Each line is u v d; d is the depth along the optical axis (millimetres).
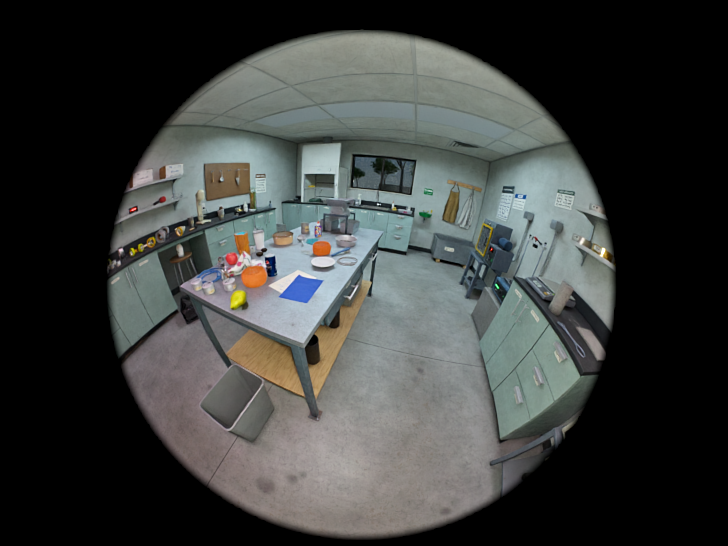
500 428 813
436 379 1367
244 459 664
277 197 3734
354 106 1655
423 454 836
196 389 958
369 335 1784
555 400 484
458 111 1292
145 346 1045
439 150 3061
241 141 2229
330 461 785
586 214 651
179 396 841
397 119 1972
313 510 487
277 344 1293
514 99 656
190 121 1107
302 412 1051
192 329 1462
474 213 3451
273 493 528
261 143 2675
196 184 1793
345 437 936
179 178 1470
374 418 1070
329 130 2746
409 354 1603
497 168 2534
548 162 1125
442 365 1497
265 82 902
